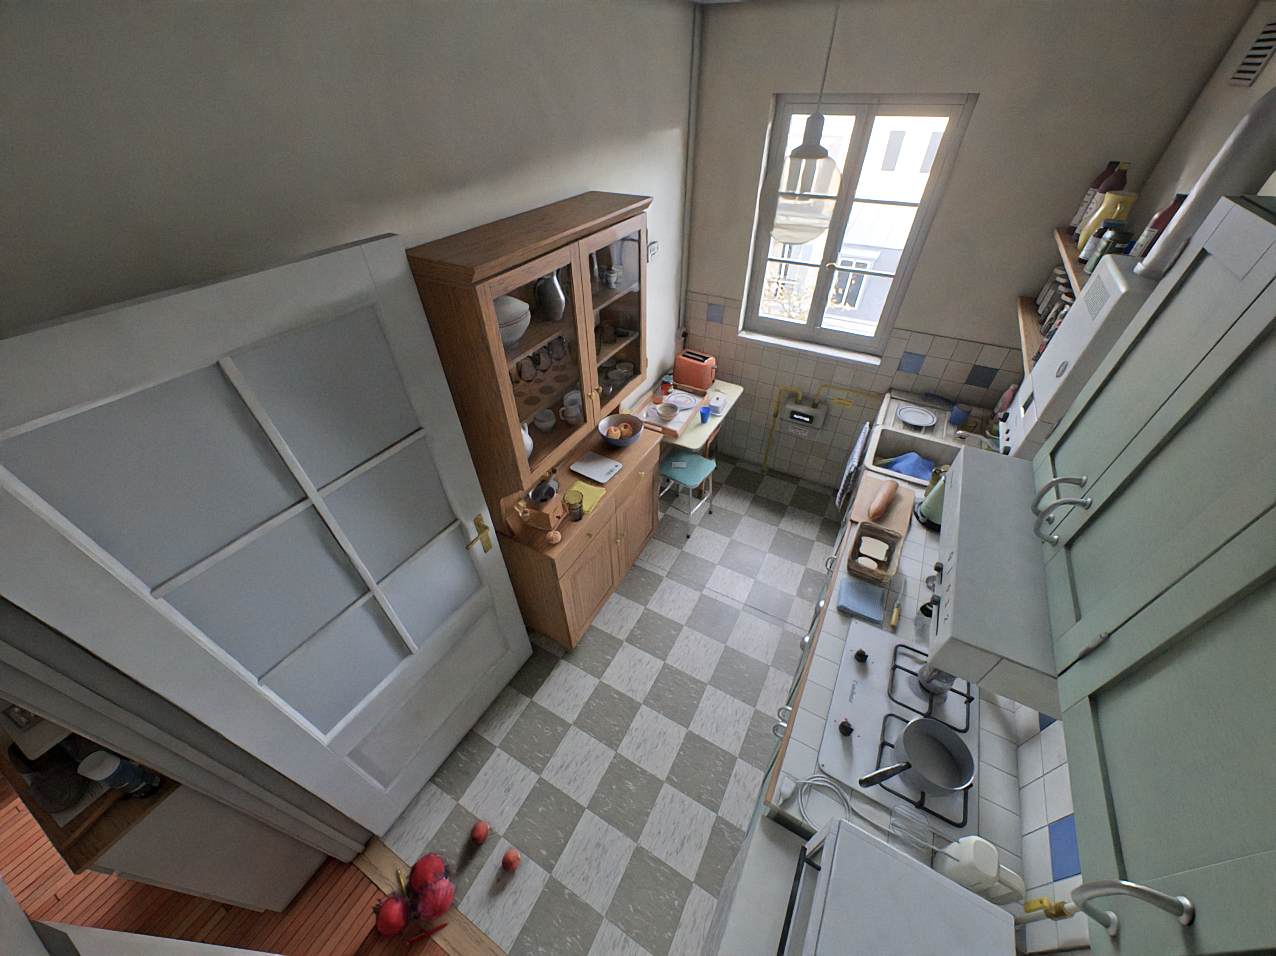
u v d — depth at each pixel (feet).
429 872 5.827
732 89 7.875
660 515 10.855
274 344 3.372
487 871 6.076
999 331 8.043
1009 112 6.540
